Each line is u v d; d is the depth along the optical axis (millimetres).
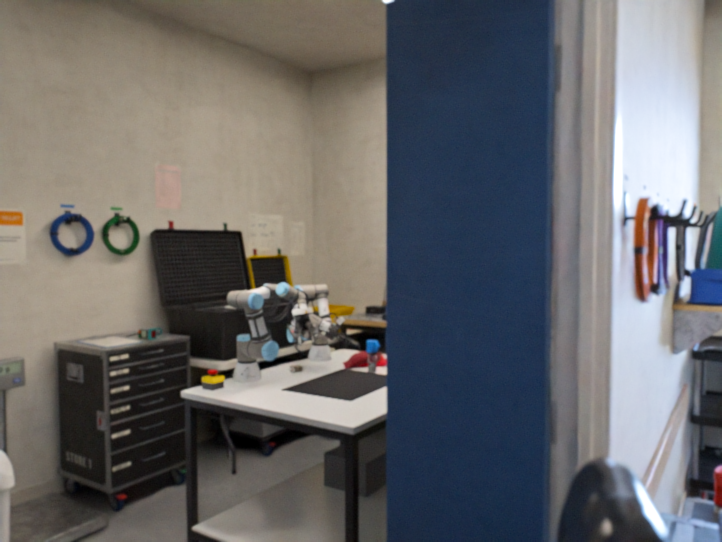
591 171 1261
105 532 2967
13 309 3203
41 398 3343
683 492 3190
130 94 3777
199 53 4241
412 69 1441
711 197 3674
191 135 4198
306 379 2746
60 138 3400
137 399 3264
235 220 4579
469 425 1397
